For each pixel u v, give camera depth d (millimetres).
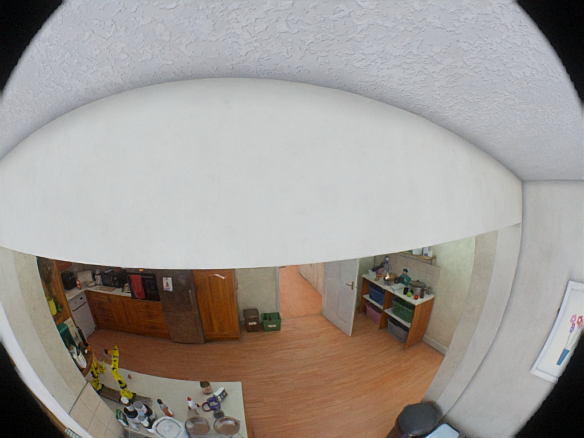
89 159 154
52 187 132
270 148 211
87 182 155
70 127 135
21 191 96
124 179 172
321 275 4840
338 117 228
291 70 187
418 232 271
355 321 3460
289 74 196
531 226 459
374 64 161
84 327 1713
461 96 167
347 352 2551
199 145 192
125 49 90
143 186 179
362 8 84
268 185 213
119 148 166
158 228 186
